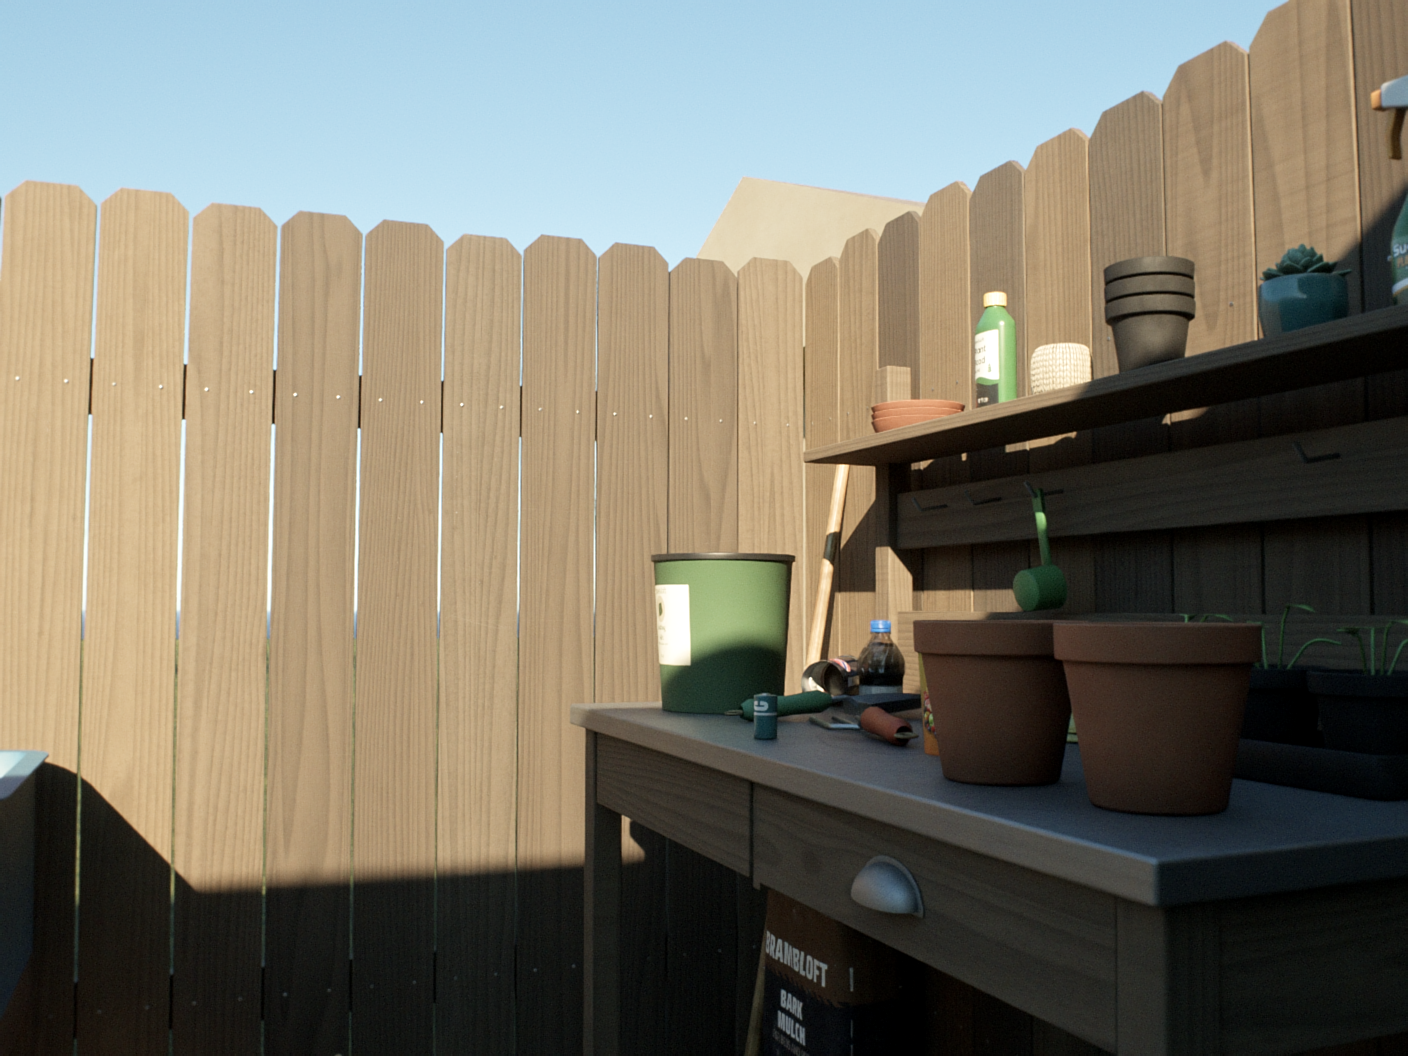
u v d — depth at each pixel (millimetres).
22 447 1967
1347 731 1003
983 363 1694
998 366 1675
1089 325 1695
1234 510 1382
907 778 1088
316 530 2130
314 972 2089
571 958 2255
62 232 2005
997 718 1030
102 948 1971
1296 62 1374
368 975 2122
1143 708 883
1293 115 1377
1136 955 778
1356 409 1294
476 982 2189
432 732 2185
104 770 1987
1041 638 1018
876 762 1199
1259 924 791
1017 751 1031
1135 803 894
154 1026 1992
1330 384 1325
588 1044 1832
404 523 2187
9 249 1974
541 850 2246
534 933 2233
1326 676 1011
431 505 2206
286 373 2125
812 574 2440
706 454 2407
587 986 1843
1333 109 1326
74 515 1991
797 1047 1716
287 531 2113
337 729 2126
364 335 2178
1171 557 1543
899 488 2060
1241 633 878
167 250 2064
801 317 2499
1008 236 1871
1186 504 1450
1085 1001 825
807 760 1214
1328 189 1332
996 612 1793
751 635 1730
